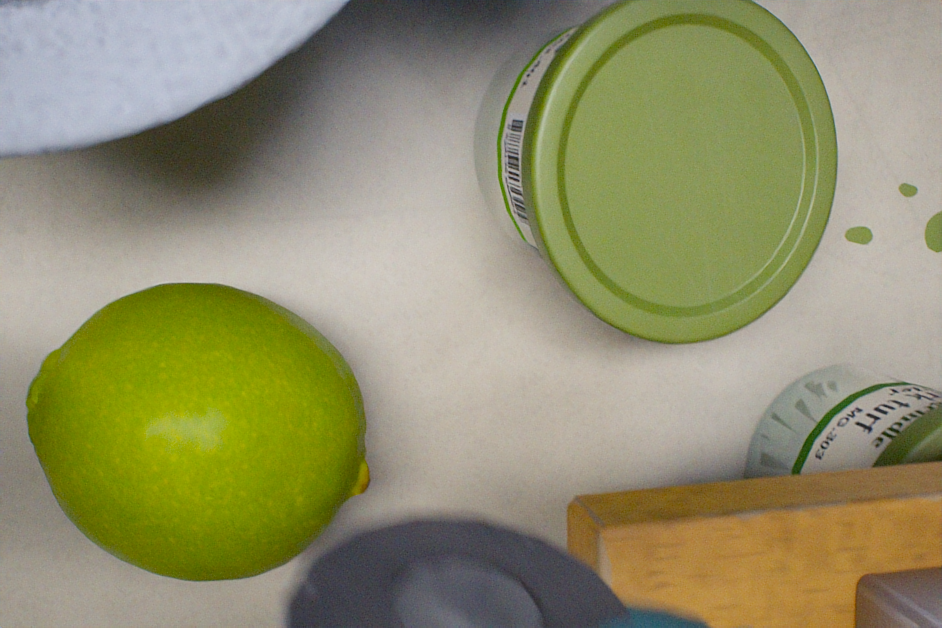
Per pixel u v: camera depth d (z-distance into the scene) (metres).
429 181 0.372
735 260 0.310
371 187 0.369
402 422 0.378
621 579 0.223
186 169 0.358
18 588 0.362
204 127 0.358
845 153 0.396
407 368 0.377
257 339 0.315
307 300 0.369
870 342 0.405
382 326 0.374
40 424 0.319
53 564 0.363
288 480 0.312
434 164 0.371
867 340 0.404
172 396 0.306
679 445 0.396
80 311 0.357
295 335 0.323
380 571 0.052
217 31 0.209
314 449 0.315
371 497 0.379
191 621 0.373
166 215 0.358
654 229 0.305
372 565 0.052
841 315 0.402
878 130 0.397
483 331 0.380
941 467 0.248
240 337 0.314
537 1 0.372
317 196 0.366
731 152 0.307
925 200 0.403
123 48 0.207
